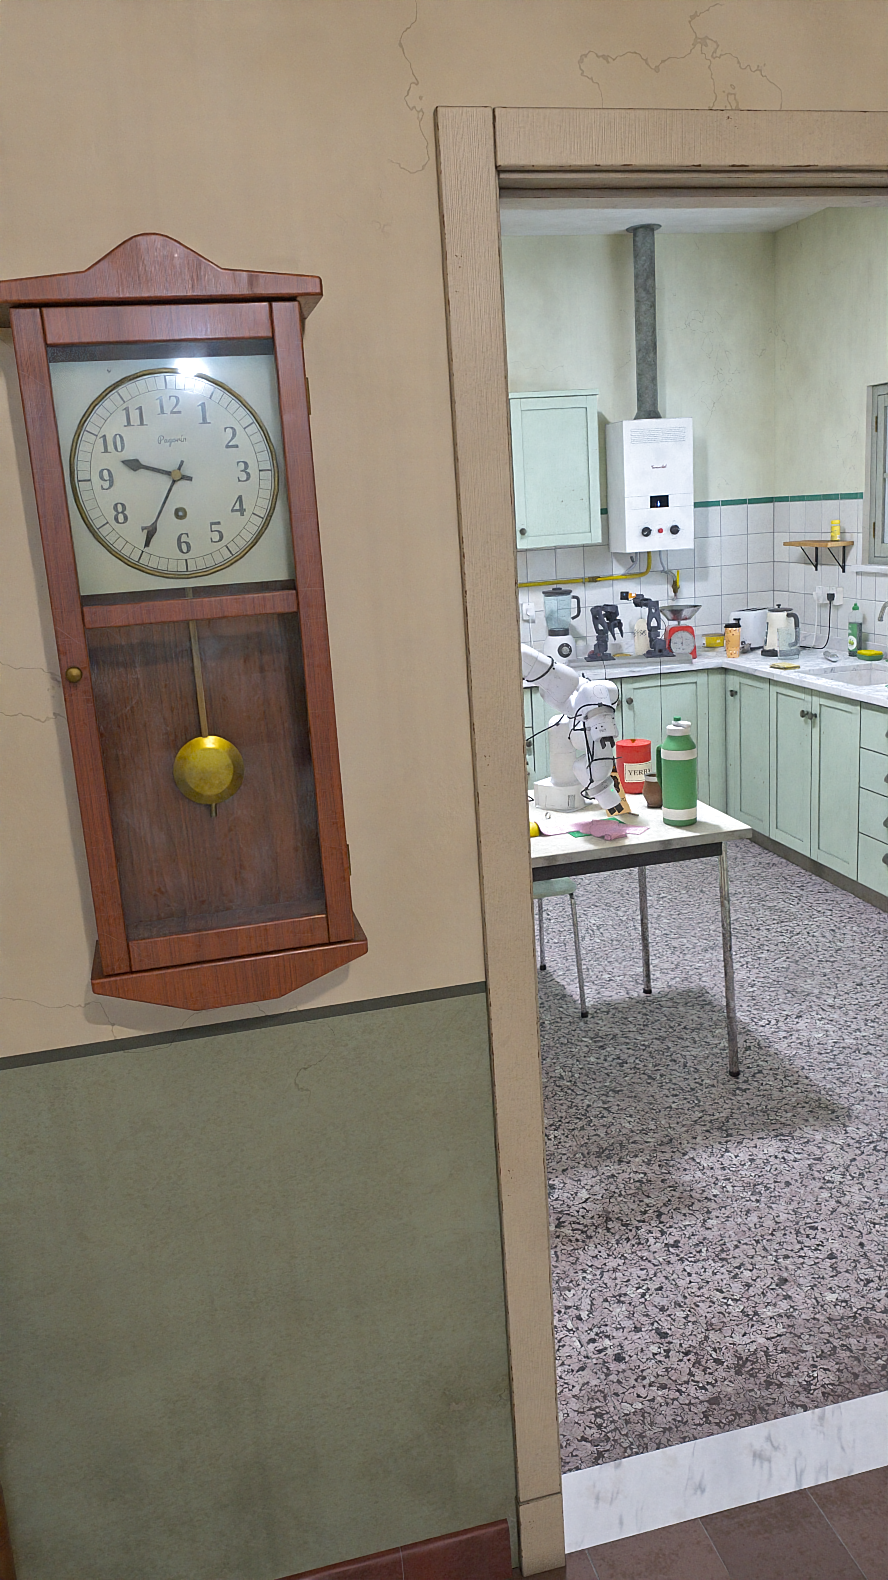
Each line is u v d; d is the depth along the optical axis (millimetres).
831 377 5409
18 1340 1573
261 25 1306
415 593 1485
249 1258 1630
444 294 1411
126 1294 1597
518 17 1368
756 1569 1829
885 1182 2813
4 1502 1541
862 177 1509
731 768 5589
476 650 1501
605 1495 1983
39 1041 1493
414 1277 1700
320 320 1387
